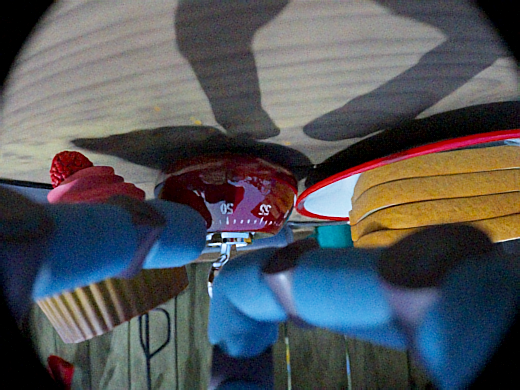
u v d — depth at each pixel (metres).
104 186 0.093
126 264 0.055
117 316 0.076
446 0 0.052
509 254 0.271
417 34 0.063
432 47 0.068
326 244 0.435
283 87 0.085
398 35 0.064
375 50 0.070
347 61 0.074
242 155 0.118
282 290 0.056
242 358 0.060
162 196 0.121
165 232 0.067
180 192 0.114
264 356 0.061
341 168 0.168
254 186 0.115
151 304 0.083
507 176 0.118
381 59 0.073
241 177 0.113
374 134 0.122
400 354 0.467
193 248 0.077
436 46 0.067
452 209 0.120
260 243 0.384
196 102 0.090
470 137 0.087
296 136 0.120
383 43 0.067
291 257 0.059
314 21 0.060
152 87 0.080
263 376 0.058
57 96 0.078
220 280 0.069
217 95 0.087
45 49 0.058
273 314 0.060
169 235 0.068
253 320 0.063
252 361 0.060
